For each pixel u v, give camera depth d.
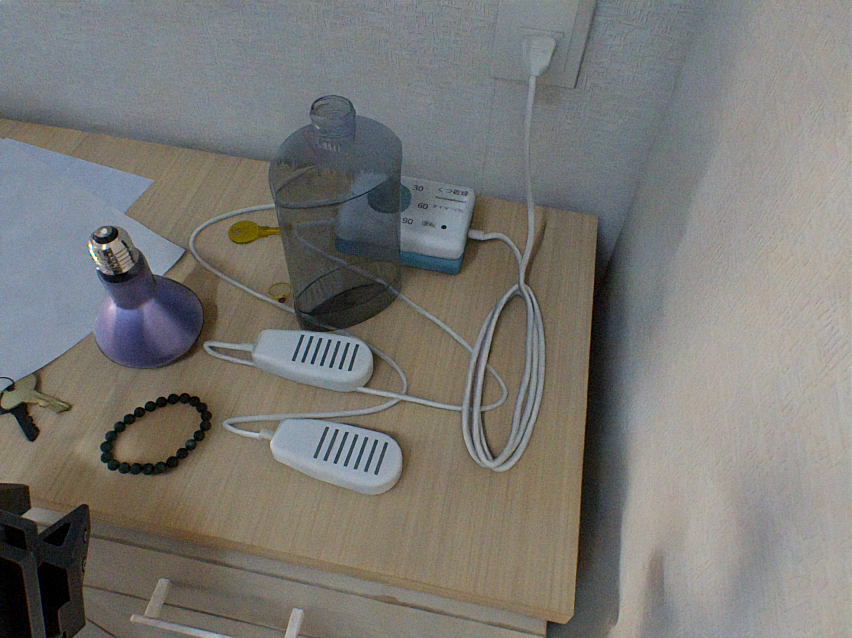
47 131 0.661
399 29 0.525
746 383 0.277
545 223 0.609
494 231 0.600
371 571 0.415
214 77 0.597
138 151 0.648
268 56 0.568
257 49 0.565
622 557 0.421
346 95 0.584
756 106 0.325
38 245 0.567
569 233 0.602
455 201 0.560
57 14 0.577
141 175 0.627
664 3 0.470
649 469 0.396
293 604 0.488
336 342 0.492
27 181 0.615
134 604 0.616
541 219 0.612
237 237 0.579
